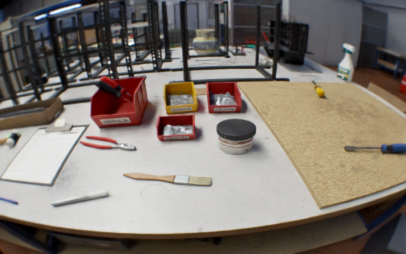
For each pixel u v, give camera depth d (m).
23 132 0.660
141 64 1.421
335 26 3.876
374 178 0.418
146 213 0.387
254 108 0.773
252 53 1.694
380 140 0.554
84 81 1.168
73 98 0.929
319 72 1.218
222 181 0.469
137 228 0.353
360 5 3.405
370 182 0.408
